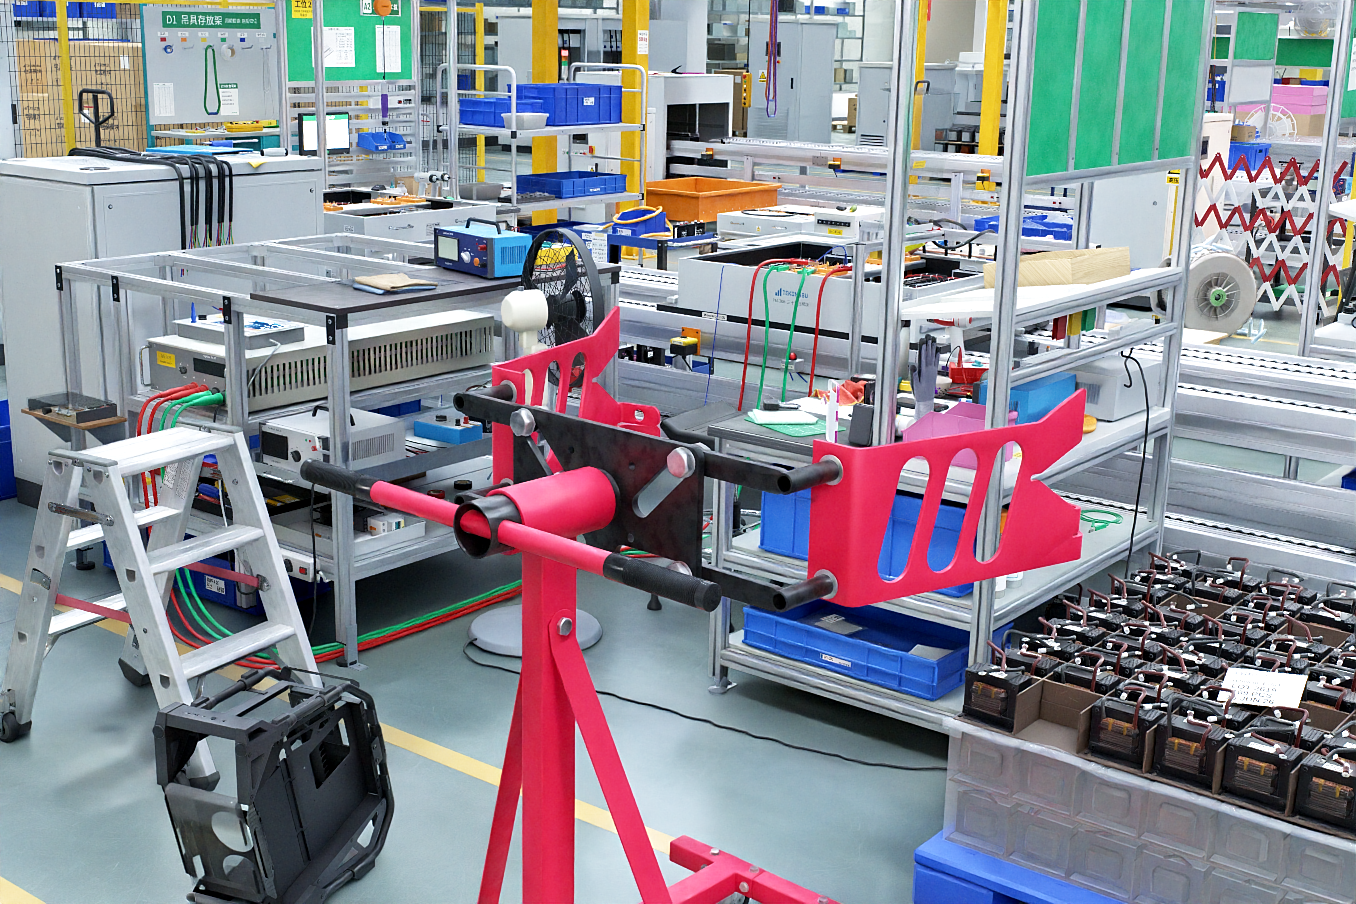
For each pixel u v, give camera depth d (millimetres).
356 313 4488
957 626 4034
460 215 7549
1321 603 3743
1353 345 5797
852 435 4192
